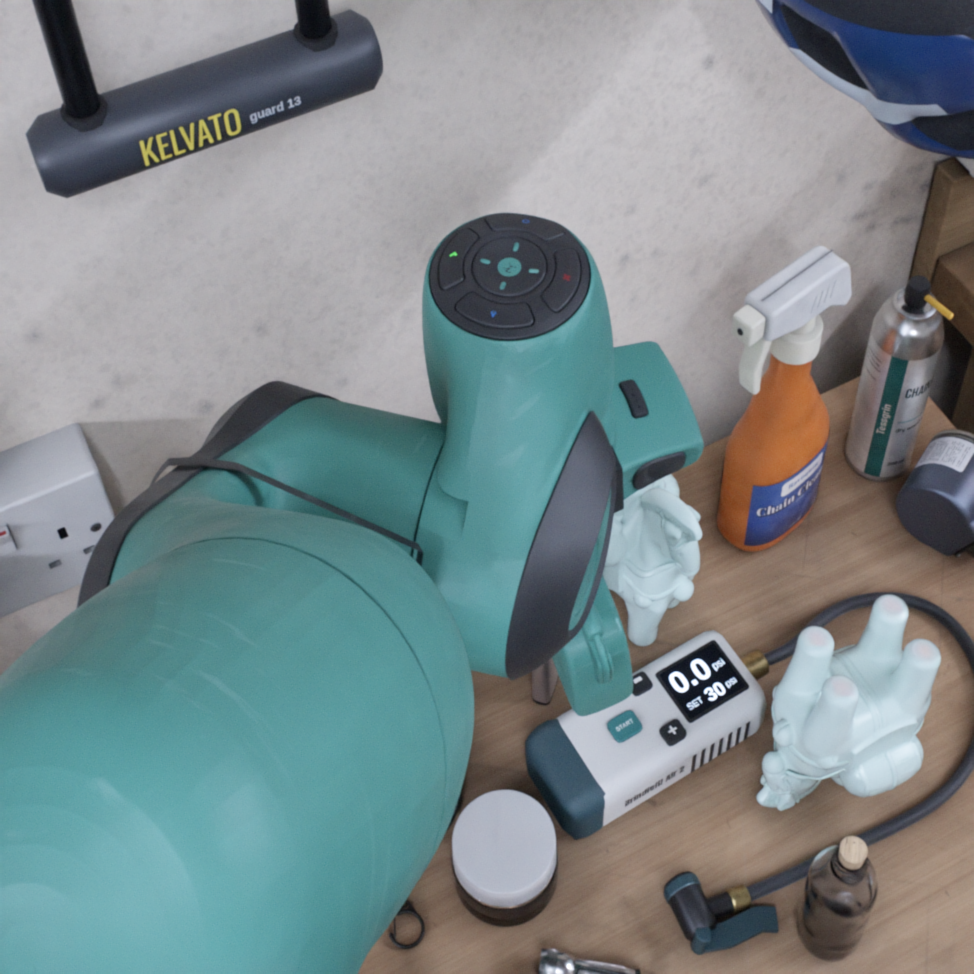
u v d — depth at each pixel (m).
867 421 1.028
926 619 0.993
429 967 0.862
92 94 0.649
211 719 0.292
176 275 0.831
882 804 0.914
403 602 0.382
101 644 0.306
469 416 0.590
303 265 0.870
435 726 0.366
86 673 0.295
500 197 0.909
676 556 0.916
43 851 0.276
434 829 0.368
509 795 0.879
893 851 0.895
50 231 0.772
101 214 0.780
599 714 0.909
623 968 0.843
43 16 0.615
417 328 0.953
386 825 0.329
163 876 0.276
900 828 0.897
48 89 0.717
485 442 0.589
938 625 0.990
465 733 0.396
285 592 0.344
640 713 0.908
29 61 0.702
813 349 0.910
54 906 0.275
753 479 0.971
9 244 0.766
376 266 0.899
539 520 0.589
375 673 0.345
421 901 0.887
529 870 0.850
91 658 0.300
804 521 1.047
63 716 0.286
